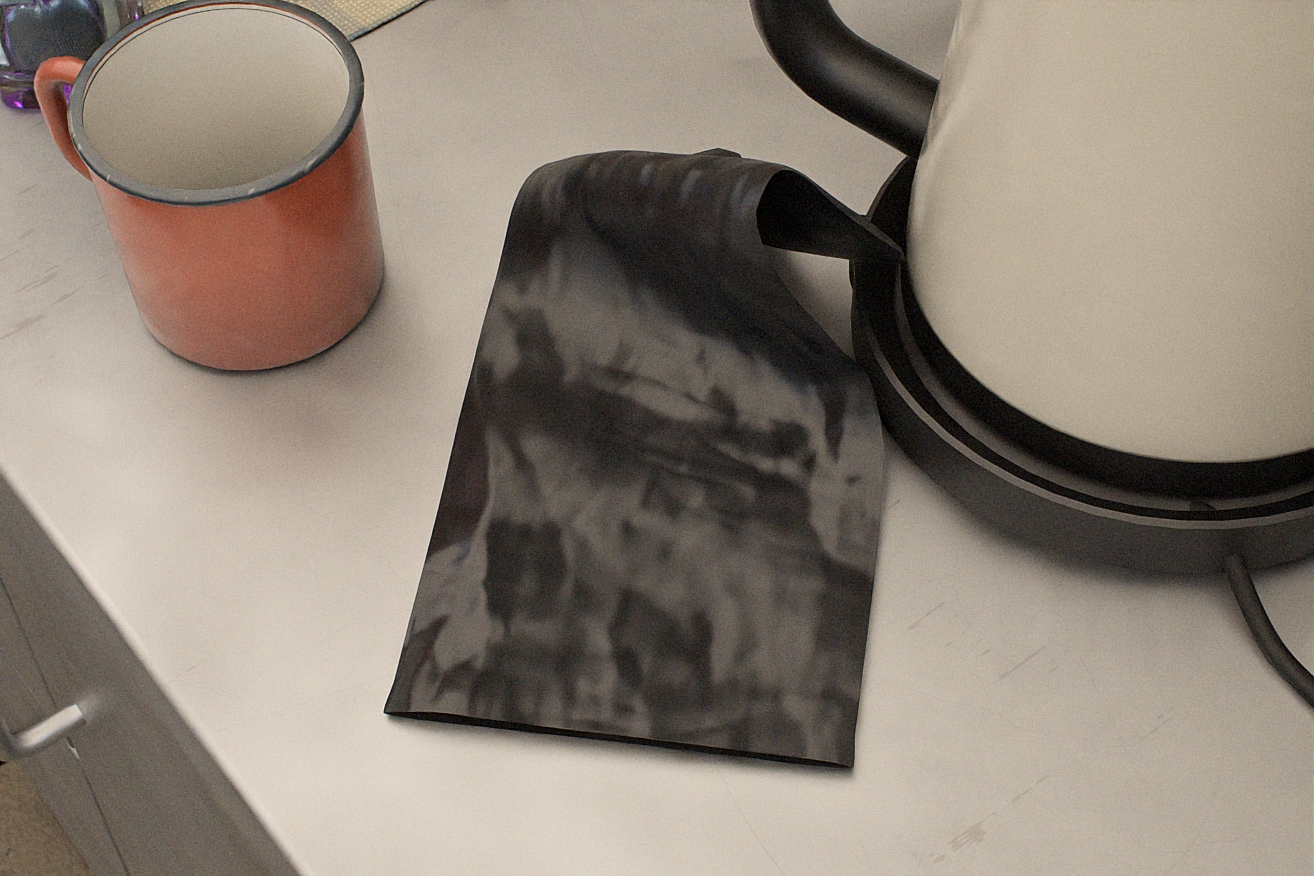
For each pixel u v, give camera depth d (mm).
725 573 684
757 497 700
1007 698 659
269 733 660
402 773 651
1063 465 674
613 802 643
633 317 740
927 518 697
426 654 667
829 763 646
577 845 636
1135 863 627
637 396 725
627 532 692
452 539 692
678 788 645
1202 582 680
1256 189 592
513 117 803
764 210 698
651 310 738
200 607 686
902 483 705
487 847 636
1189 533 659
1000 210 637
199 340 726
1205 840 631
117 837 1214
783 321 693
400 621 681
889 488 704
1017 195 629
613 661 665
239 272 699
